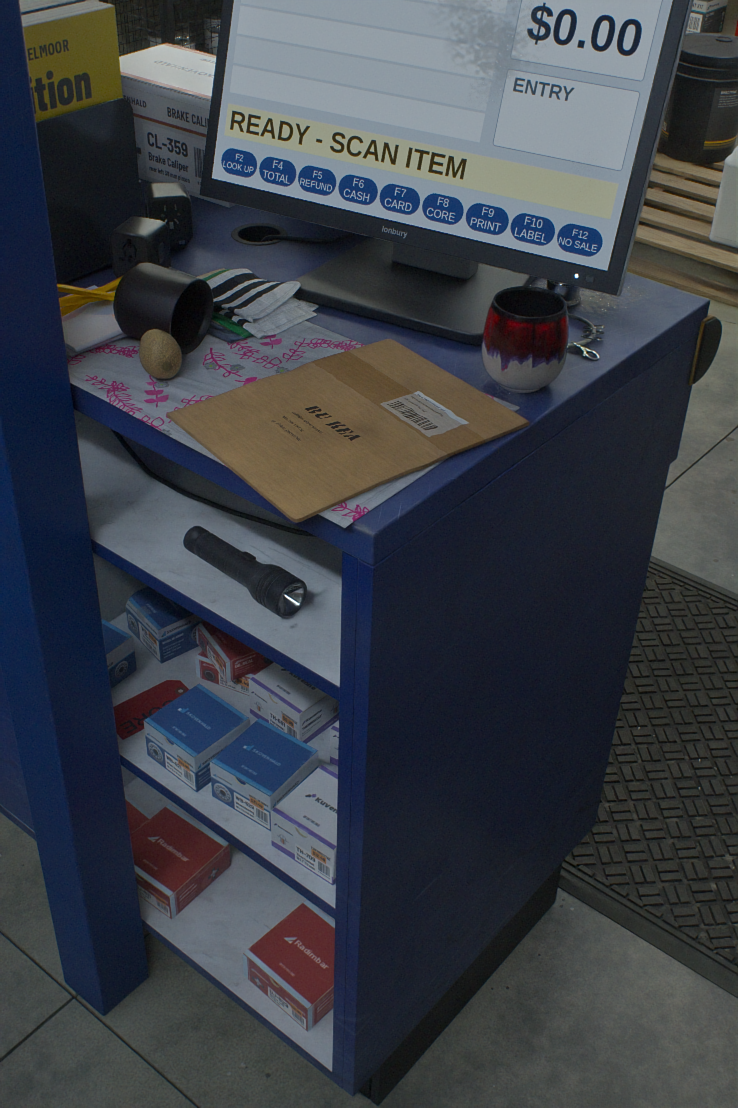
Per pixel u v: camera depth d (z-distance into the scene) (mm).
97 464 1501
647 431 1457
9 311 1151
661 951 1916
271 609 1264
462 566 1217
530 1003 1839
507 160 1258
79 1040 1773
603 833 2095
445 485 1123
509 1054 1772
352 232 1361
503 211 1273
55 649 1393
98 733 1517
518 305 1264
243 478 1117
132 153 1428
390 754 1264
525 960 1898
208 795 1536
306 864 1446
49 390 1229
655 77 1175
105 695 1497
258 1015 1677
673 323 1392
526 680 1479
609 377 1309
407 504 1095
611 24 1180
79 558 1363
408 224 1324
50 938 1908
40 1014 1805
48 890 1707
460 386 1254
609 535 1499
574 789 1811
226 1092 1716
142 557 1356
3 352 1165
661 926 1945
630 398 1376
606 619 1615
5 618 1392
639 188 1208
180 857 1817
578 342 1334
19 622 1373
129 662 1693
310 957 1687
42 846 1645
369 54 1296
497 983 1864
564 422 1267
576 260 1252
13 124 1073
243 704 1665
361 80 1307
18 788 1871
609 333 1369
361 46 1298
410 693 1243
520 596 1361
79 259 1430
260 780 1475
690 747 2258
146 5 4596
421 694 1264
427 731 1313
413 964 1576
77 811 1548
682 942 1926
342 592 1125
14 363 1181
